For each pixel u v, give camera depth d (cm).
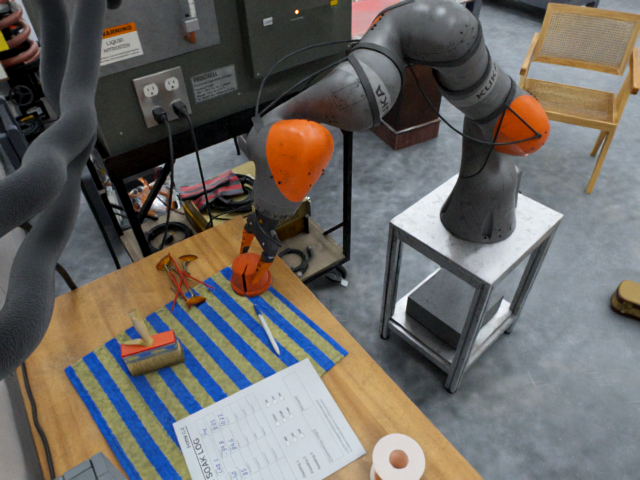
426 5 88.9
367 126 91.9
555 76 367.4
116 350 95.9
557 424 165.7
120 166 120.0
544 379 178.7
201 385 89.6
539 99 253.0
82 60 54.7
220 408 85.6
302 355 93.8
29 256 42.2
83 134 47.4
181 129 126.5
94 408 86.7
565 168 277.5
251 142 88.5
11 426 85.4
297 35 125.2
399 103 275.1
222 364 92.8
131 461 79.4
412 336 178.6
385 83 87.7
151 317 101.8
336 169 283.4
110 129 115.0
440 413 170.4
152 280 110.3
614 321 196.9
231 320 100.6
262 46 121.0
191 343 96.6
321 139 83.6
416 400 174.4
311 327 98.7
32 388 90.4
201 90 123.4
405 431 82.3
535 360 184.8
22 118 297.8
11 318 33.4
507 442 161.8
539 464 156.0
